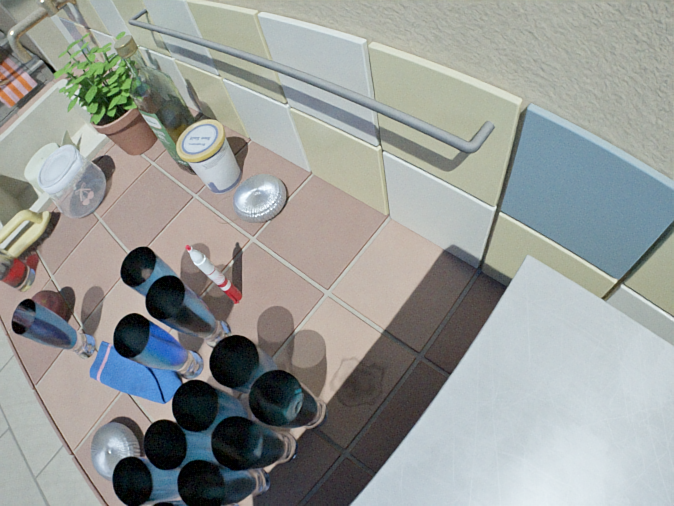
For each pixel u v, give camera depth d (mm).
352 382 511
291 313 570
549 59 253
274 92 539
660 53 188
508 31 258
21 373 1538
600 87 239
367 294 567
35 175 967
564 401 212
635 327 224
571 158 297
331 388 511
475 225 474
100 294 634
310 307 570
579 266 391
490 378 228
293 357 538
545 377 222
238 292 581
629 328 224
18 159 1017
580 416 206
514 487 194
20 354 598
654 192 255
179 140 619
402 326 538
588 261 382
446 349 514
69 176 644
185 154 603
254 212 623
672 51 183
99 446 467
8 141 964
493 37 272
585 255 372
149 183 738
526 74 278
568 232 366
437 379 497
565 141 288
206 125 627
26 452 1349
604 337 226
